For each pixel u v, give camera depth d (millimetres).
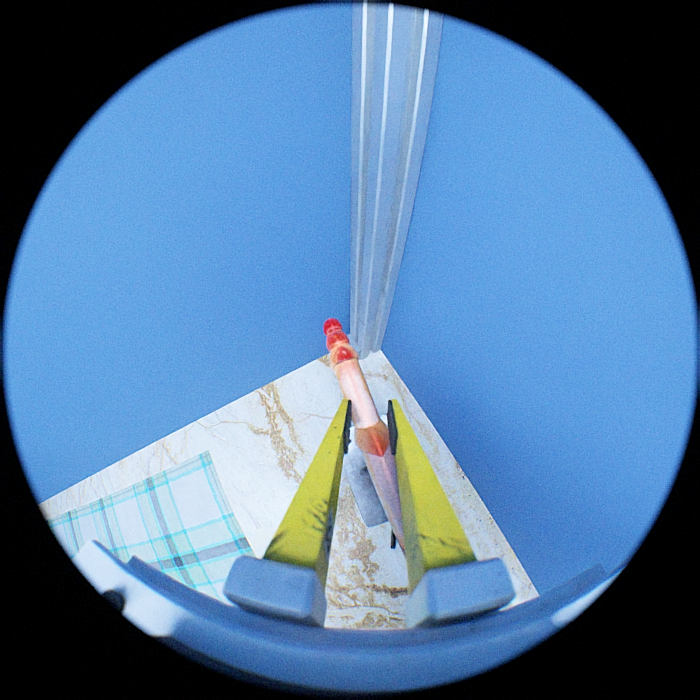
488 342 165
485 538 242
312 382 369
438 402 288
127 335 147
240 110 77
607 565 62
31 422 93
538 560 165
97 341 126
